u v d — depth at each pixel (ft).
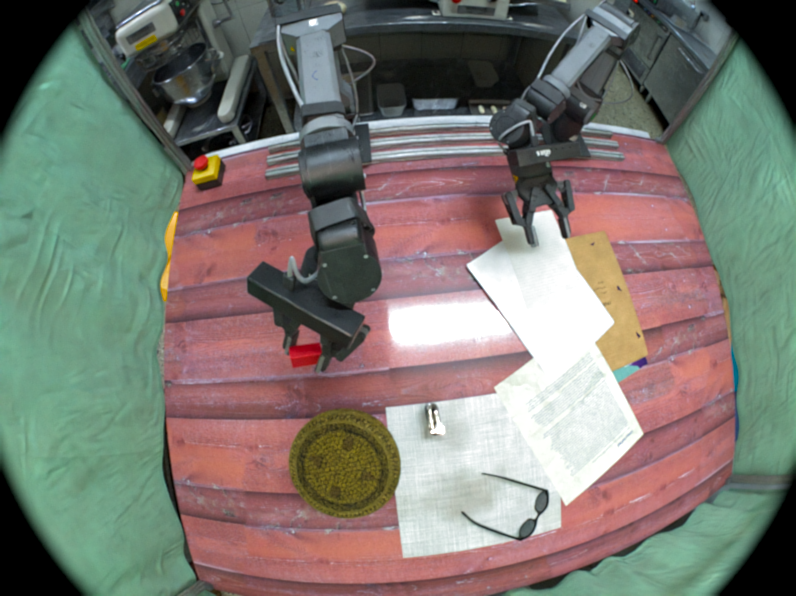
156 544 1.460
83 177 1.360
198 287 2.323
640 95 6.664
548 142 2.521
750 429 1.701
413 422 2.059
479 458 1.989
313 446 1.694
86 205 1.400
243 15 4.122
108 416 1.461
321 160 0.956
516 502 1.899
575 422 2.031
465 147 2.519
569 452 1.976
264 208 2.480
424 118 2.701
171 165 2.413
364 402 2.106
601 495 1.880
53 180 1.047
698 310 2.210
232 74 4.764
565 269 2.296
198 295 2.307
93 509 1.068
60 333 1.186
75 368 1.258
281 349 2.198
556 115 1.662
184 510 1.876
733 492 1.539
